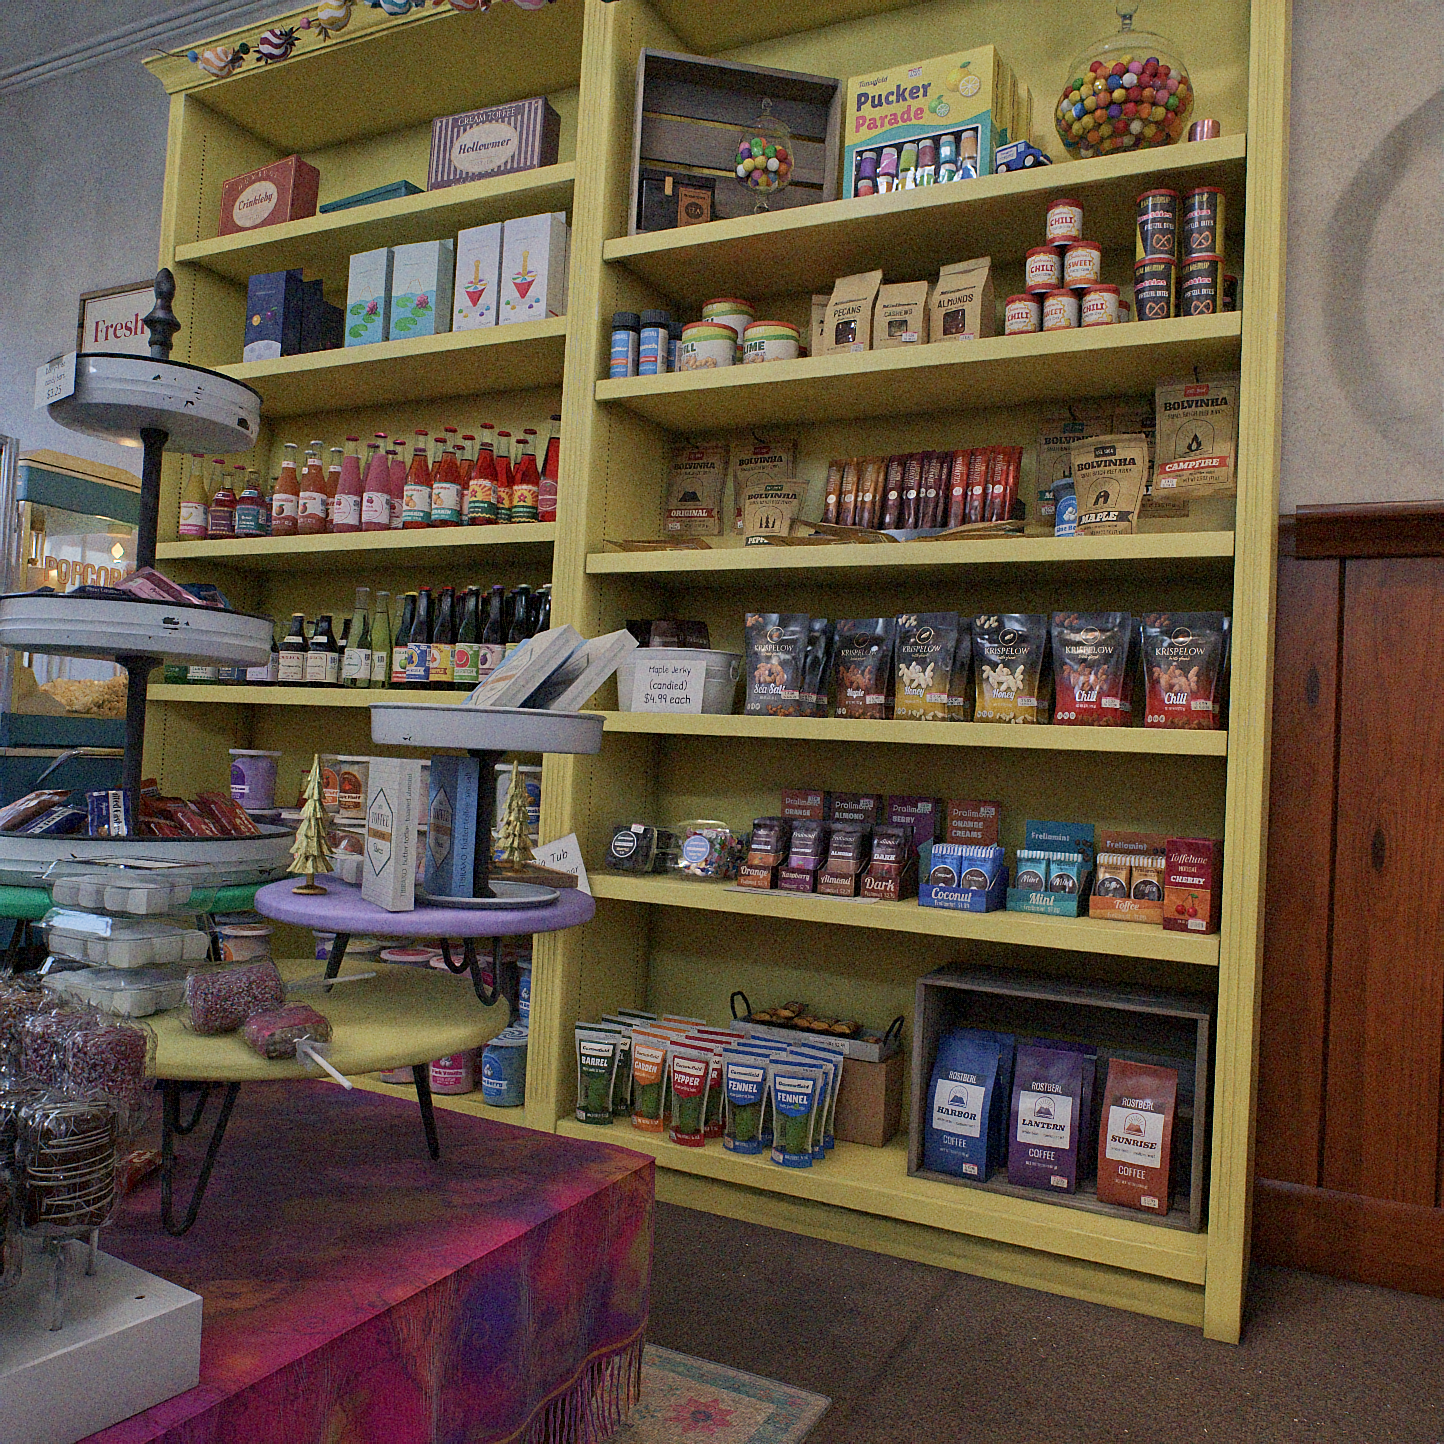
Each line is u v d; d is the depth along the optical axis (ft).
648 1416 5.072
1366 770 6.960
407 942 9.189
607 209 8.098
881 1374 5.559
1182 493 6.796
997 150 6.974
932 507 7.628
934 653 7.051
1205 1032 6.456
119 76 12.391
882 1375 5.551
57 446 12.525
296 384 9.849
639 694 7.784
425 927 3.572
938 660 7.024
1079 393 7.582
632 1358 4.191
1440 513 6.601
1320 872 7.043
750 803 8.634
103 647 4.296
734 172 8.415
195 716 10.306
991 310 7.186
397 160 10.433
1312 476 7.230
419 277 8.889
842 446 8.452
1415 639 6.880
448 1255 3.400
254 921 9.919
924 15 8.334
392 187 9.190
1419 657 6.867
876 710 7.460
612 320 8.079
